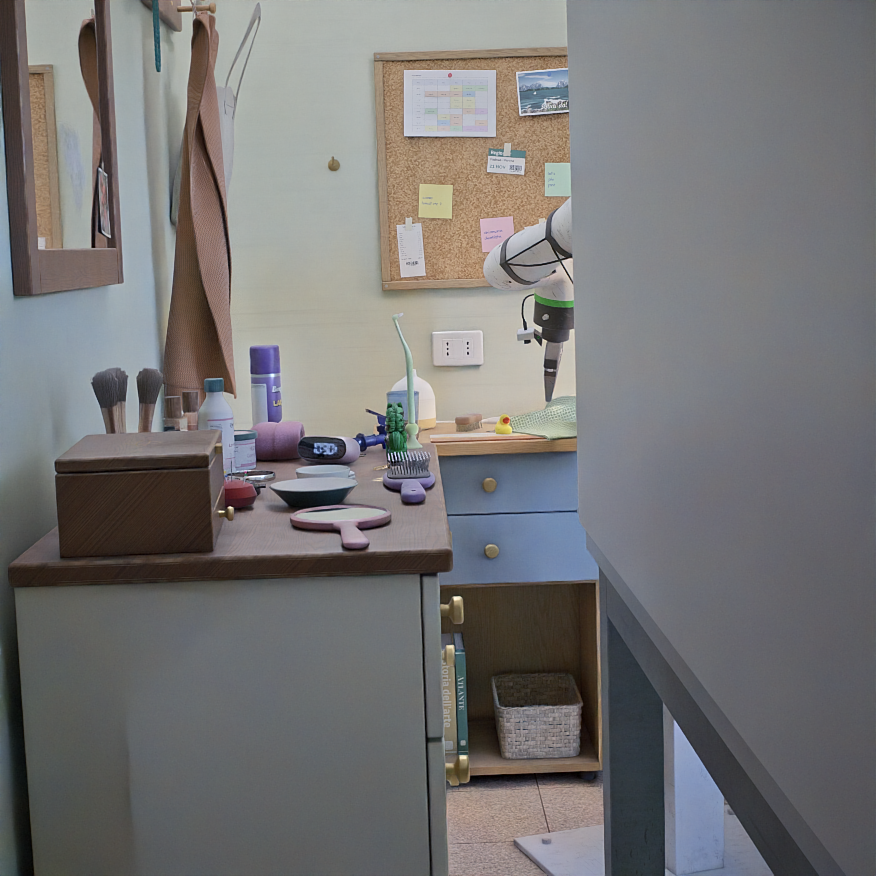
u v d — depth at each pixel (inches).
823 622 26.62
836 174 24.90
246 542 69.44
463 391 150.73
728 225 32.62
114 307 96.23
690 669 39.78
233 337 149.80
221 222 111.04
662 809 58.32
